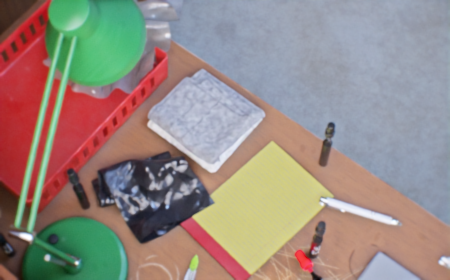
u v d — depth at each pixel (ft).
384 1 7.809
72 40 3.021
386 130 7.127
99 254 3.956
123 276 3.916
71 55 3.028
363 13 7.738
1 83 4.496
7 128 4.357
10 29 4.691
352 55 7.506
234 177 4.195
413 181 6.889
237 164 4.258
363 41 7.581
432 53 7.516
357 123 7.163
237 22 7.692
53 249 3.432
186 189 4.160
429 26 7.666
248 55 7.512
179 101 4.323
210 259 4.011
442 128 7.133
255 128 4.359
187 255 4.021
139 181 4.137
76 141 4.316
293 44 7.568
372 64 7.458
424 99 7.277
